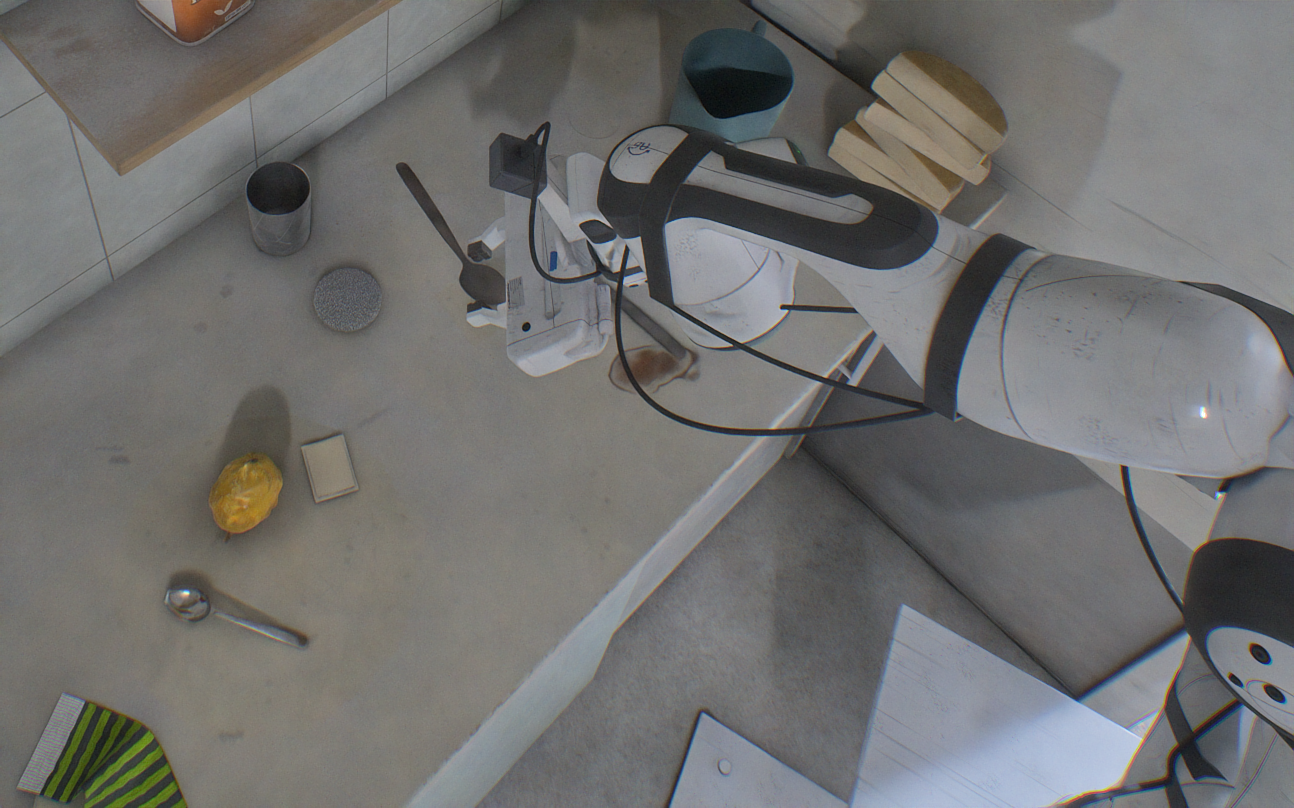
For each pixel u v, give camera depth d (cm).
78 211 128.4
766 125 140.0
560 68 162.6
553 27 167.4
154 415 130.2
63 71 100.7
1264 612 60.8
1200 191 134.7
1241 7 121.7
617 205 91.6
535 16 168.6
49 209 124.9
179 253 143.0
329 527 122.9
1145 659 175.5
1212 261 137.8
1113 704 185.3
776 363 86.5
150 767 109.4
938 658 121.7
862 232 78.1
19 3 105.4
